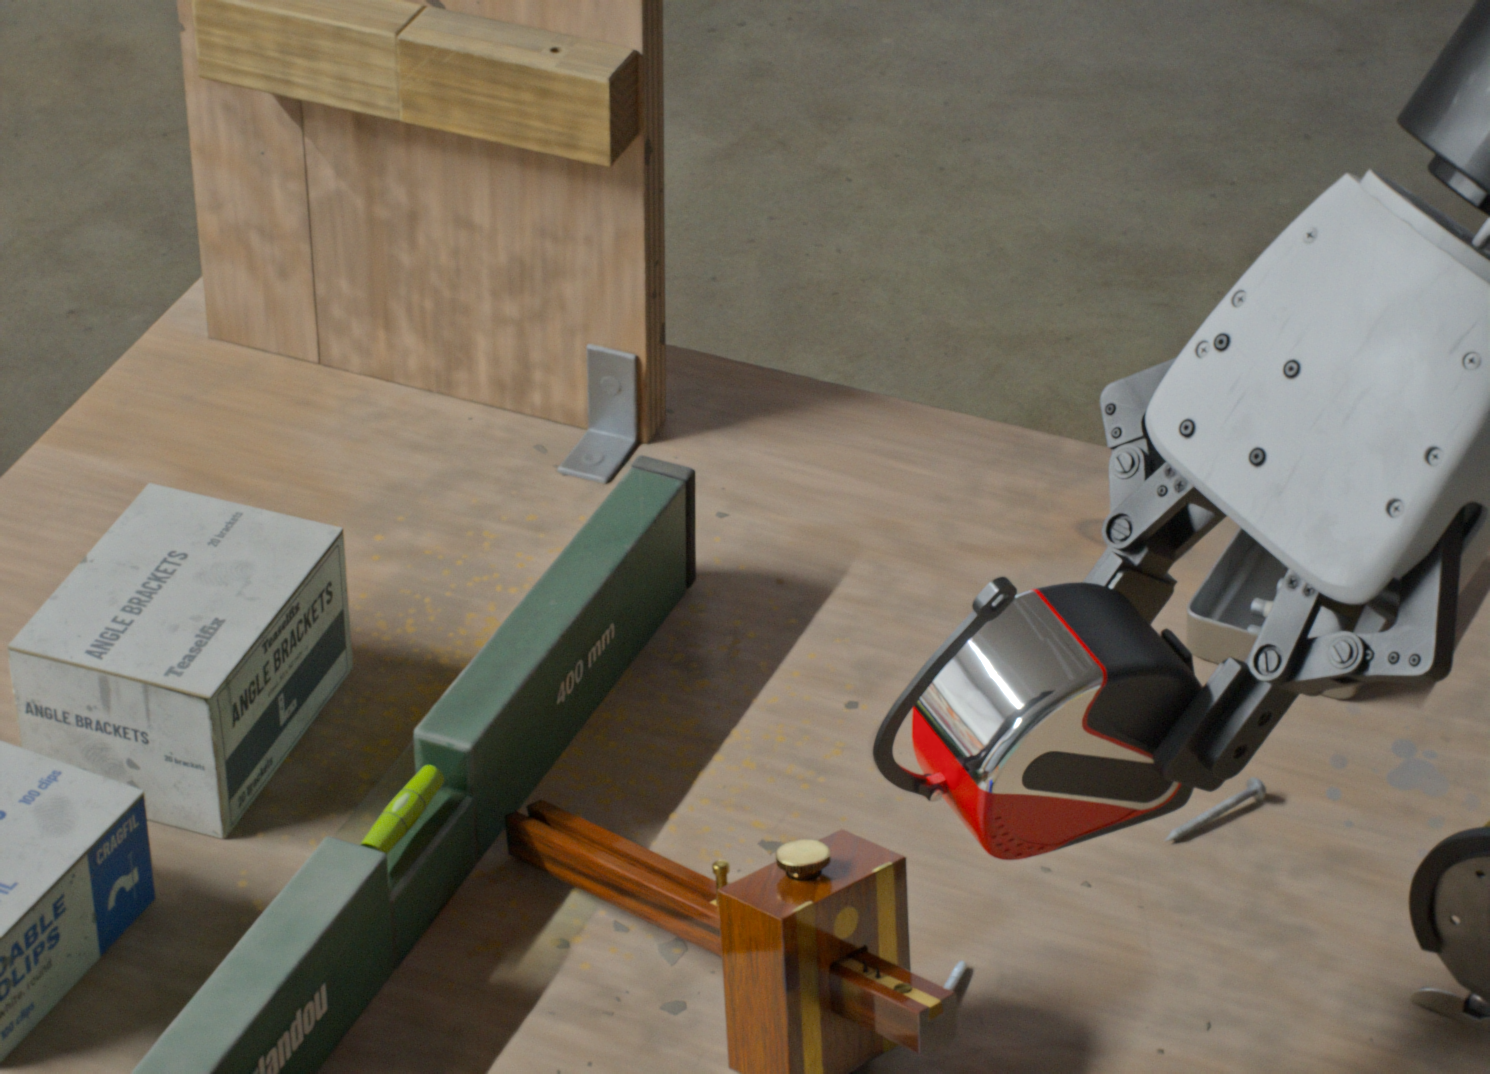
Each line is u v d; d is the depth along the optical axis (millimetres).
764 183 3168
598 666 1318
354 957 1187
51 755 1279
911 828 1277
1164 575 1143
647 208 1398
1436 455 1065
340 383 1491
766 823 1279
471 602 1377
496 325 1455
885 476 1441
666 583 1359
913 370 2943
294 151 1447
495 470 1444
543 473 1442
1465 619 1369
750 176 3177
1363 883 1254
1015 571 1392
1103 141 3224
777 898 1143
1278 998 1210
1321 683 1094
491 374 1469
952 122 3249
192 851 1267
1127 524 1130
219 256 1491
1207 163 3194
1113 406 1149
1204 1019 1202
